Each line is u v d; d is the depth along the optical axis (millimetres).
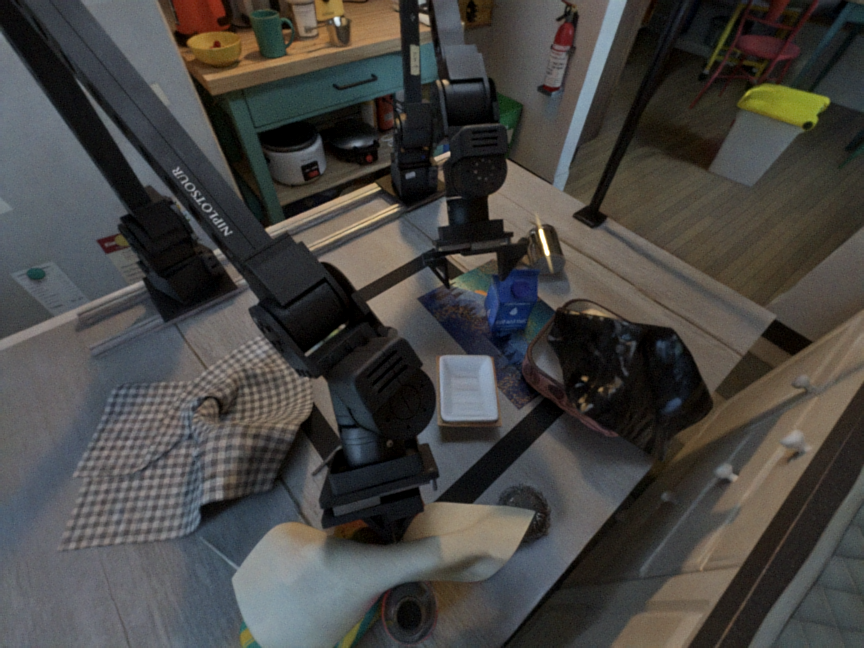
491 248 504
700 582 470
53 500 524
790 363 1058
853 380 613
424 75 1431
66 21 269
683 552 580
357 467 332
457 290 777
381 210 934
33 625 443
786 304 1540
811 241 2068
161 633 441
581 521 522
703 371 672
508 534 370
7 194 740
